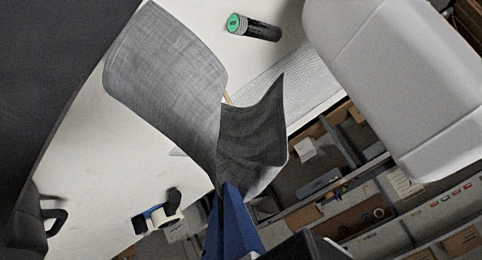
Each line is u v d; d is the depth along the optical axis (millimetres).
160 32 178
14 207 212
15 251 297
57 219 472
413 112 211
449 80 183
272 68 450
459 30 2434
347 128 3349
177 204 752
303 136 3093
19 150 155
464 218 2553
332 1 252
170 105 174
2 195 186
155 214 851
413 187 2873
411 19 201
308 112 723
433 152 203
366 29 230
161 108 179
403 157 225
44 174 412
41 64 115
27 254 326
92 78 296
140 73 180
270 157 189
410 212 2602
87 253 997
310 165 3576
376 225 3057
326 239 97
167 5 261
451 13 2281
